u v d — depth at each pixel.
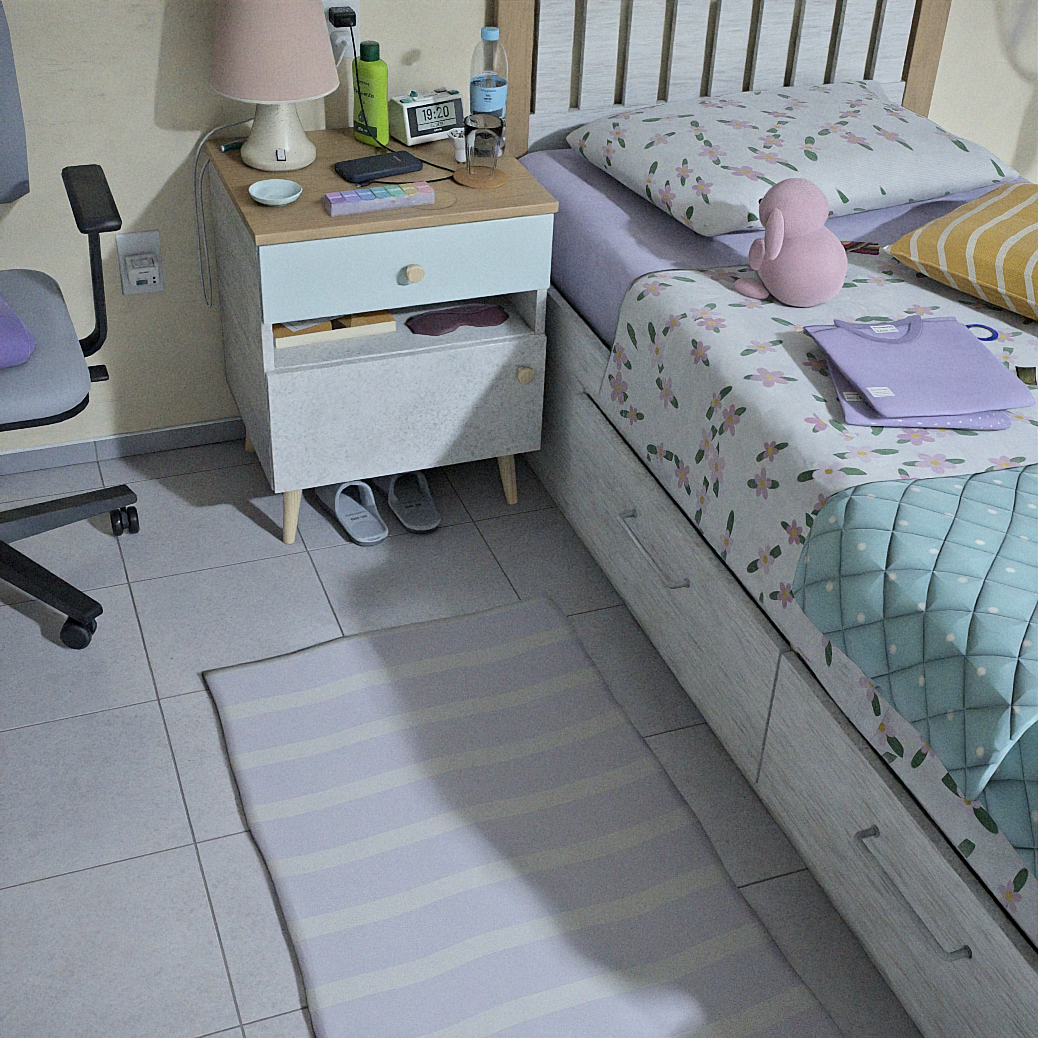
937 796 1.660
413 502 2.723
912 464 1.855
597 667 2.380
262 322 2.332
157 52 2.447
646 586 2.339
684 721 2.282
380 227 2.292
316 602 2.491
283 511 2.598
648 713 2.294
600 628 2.464
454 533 2.674
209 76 2.499
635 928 1.937
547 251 2.428
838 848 1.885
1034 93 3.138
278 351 2.436
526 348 2.520
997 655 1.486
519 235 2.392
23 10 2.337
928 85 2.987
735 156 2.449
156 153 2.540
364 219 2.291
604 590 2.551
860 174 2.455
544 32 2.636
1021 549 1.640
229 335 2.675
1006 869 1.561
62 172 2.273
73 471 2.792
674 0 2.725
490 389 2.540
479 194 2.392
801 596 1.722
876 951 1.837
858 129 2.559
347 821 2.071
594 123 2.623
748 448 1.986
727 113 2.596
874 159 2.479
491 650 2.391
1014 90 3.115
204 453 2.863
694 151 2.470
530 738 2.228
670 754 2.220
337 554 2.606
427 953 1.890
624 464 2.339
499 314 2.565
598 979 1.867
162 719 2.240
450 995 1.838
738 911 1.962
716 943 1.917
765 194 2.180
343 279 2.323
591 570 2.598
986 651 1.495
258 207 2.313
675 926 1.939
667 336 2.189
